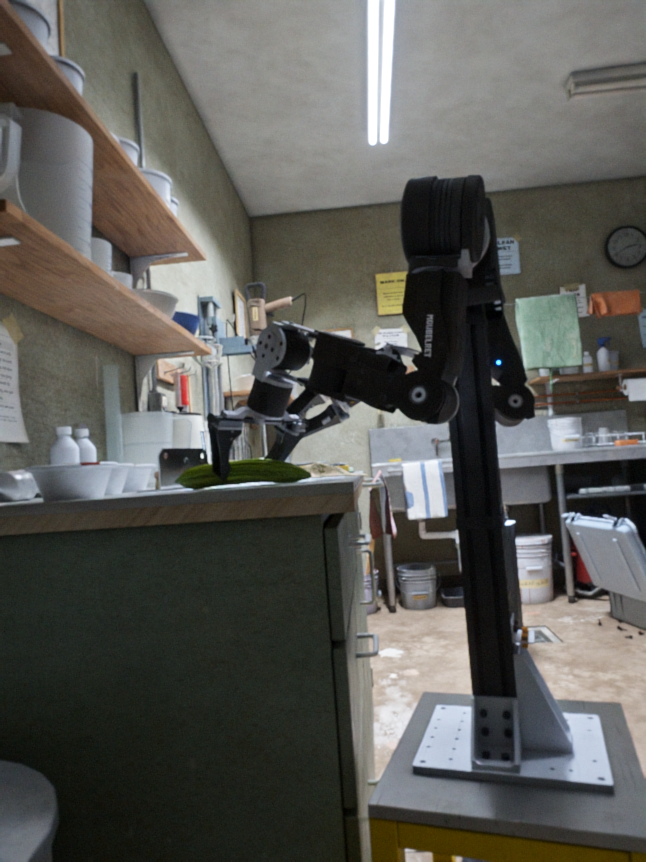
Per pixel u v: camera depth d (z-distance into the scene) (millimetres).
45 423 1362
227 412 813
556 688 2241
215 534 794
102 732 792
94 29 1807
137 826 781
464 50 2703
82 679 797
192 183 2803
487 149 3589
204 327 2773
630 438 4009
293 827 766
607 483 4005
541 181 4065
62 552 809
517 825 665
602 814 669
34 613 807
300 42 2577
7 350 1236
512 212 4150
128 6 2120
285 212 4260
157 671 790
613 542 2771
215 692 783
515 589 2601
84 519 793
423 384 695
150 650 792
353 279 4211
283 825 767
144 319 1501
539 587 3519
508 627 819
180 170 2619
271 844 767
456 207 689
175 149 2567
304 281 4237
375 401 721
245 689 780
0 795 601
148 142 2222
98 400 1641
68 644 801
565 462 3474
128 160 1368
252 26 2465
